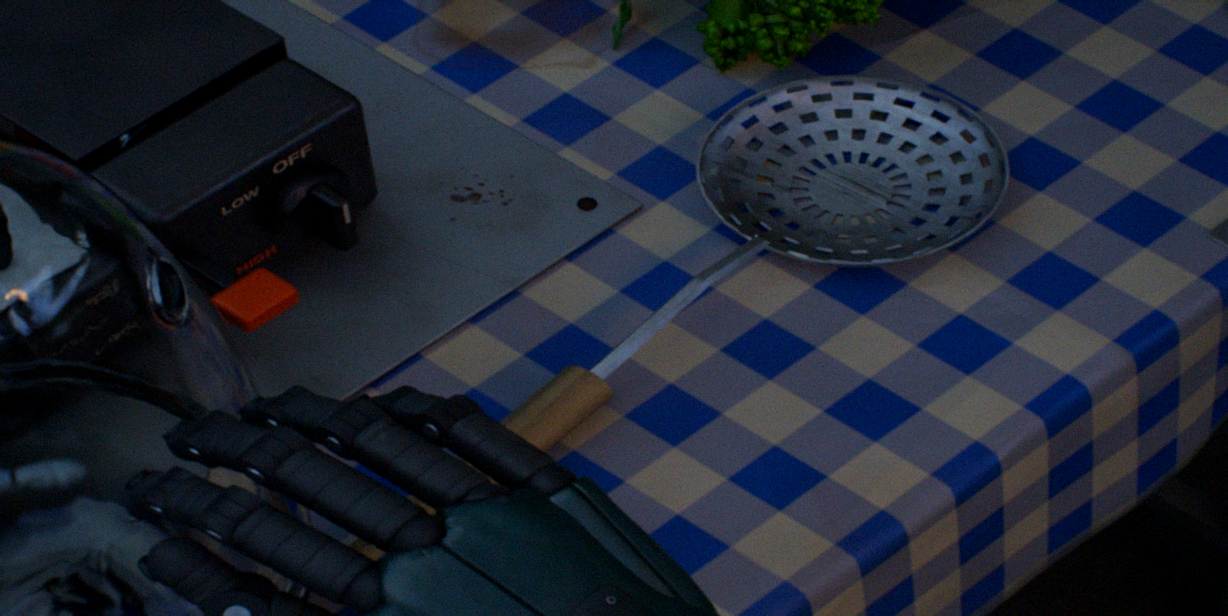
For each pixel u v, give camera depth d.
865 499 1.180
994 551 1.249
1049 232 1.262
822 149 1.289
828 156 1.291
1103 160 1.286
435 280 1.248
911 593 1.217
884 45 1.330
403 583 0.835
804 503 1.179
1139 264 1.250
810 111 1.296
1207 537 1.851
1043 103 1.307
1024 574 1.289
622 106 1.311
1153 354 1.233
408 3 1.352
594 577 0.849
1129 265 1.250
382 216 1.270
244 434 0.870
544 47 1.333
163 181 1.168
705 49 1.309
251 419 0.903
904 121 1.293
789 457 1.193
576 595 0.845
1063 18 1.338
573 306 1.243
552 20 1.344
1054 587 1.984
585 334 1.234
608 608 0.846
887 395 1.211
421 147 1.293
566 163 1.286
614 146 1.297
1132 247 1.256
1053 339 1.227
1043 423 1.205
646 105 1.311
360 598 0.837
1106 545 2.004
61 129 1.181
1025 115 1.303
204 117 1.188
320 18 1.347
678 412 1.208
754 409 1.208
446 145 1.294
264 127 1.184
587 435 1.202
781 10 1.279
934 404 1.208
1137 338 1.227
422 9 1.349
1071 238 1.259
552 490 0.863
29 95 1.192
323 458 0.858
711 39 1.303
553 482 0.863
